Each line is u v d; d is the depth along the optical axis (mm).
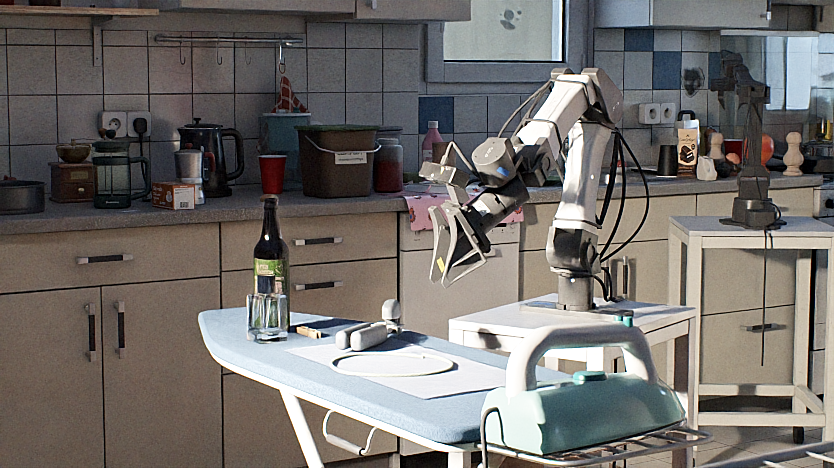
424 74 5238
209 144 4490
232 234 4209
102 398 4040
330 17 4789
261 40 4782
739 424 4634
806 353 5041
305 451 2432
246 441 4297
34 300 3909
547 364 2832
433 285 4573
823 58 6300
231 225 4205
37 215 3938
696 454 4649
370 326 2315
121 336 4009
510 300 4743
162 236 4092
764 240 4567
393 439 4579
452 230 2323
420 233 4523
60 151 4314
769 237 4565
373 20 4805
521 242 4781
